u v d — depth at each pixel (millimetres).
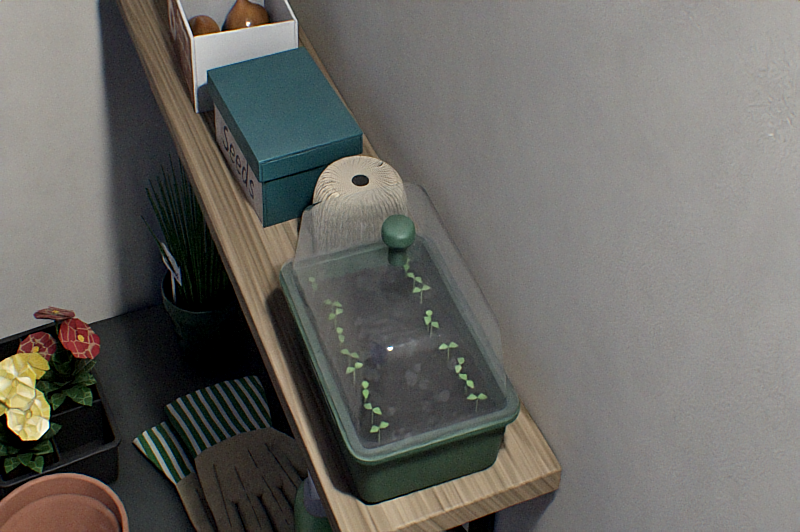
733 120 603
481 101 876
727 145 612
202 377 1528
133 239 1582
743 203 608
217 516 1336
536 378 873
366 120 1116
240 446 1405
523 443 867
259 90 1048
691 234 656
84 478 1237
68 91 1441
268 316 946
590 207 754
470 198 925
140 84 1475
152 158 1533
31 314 1574
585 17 719
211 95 1068
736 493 660
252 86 1052
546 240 819
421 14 950
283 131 1008
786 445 611
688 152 645
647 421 736
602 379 780
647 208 693
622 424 766
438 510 822
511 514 962
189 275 1455
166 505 1387
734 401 646
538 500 908
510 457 858
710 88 616
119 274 1600
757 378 623
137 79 1470
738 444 650
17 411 1295
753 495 645
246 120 1016
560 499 871
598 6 703
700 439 684
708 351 661
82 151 1488
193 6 1200
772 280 597
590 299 776
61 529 1259
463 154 923
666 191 671
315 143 998
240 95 1042
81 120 1466
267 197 1005
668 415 712
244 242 1006
